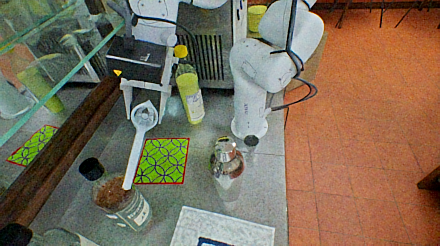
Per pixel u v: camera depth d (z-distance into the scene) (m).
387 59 2.494
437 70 2.300
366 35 2.879
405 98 2.064
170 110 0.869
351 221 1.384
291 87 2.212
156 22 0.318
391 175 1.567
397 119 1.903
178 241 0.543
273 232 0.541
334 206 1.453
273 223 0.559
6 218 0.475
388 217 1.383
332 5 3.378
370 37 2.838
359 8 3.407
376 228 1.347
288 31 0.484
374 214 1.401
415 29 2.886
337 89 2.218
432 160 1.621
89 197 0.644
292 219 1.419
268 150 0.709
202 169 0.680
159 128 0.809
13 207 0.488
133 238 0.559
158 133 0.793
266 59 0.505
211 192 0.628
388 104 2.029
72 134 0.630
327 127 1.902
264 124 0.770
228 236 0.543
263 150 0.710
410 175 1.557
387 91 2.145
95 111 0.714
